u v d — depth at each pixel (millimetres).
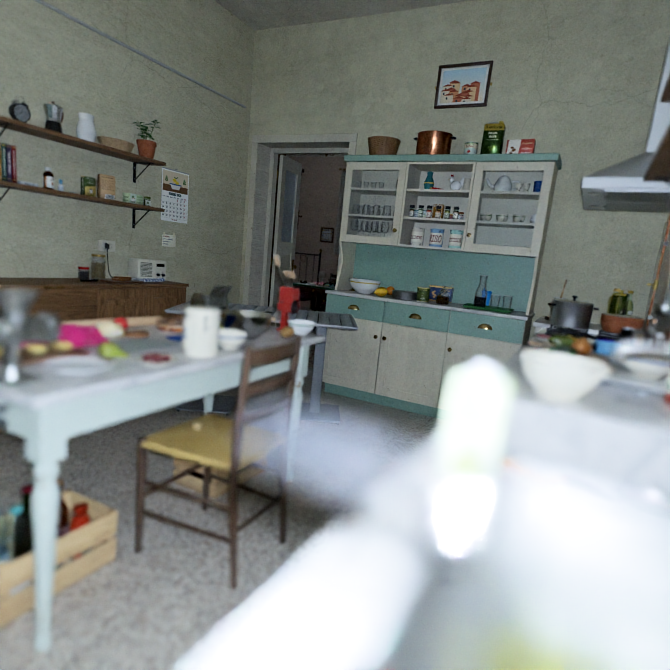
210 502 1768
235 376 2028
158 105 3916
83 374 1450
